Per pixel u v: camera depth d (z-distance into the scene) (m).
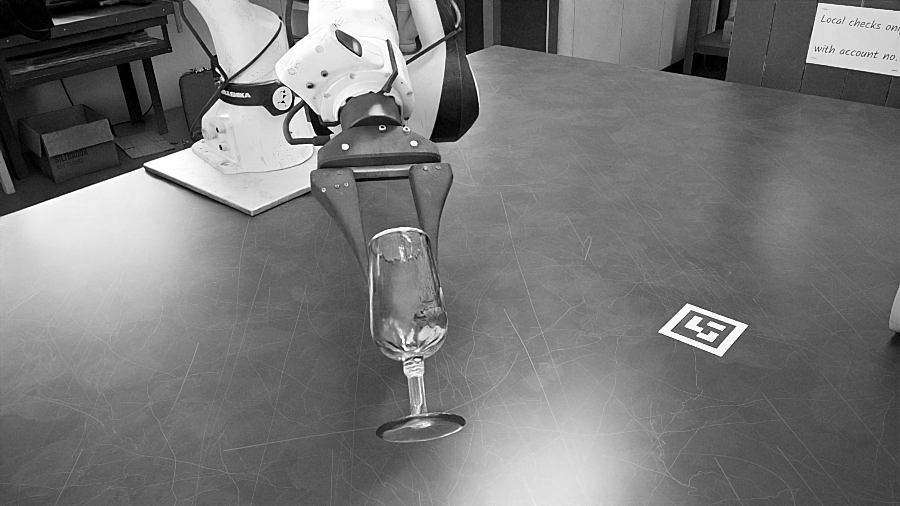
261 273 0.926
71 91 3.461
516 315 0.822
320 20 0.702
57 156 3.006
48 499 0.614
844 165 1.142
